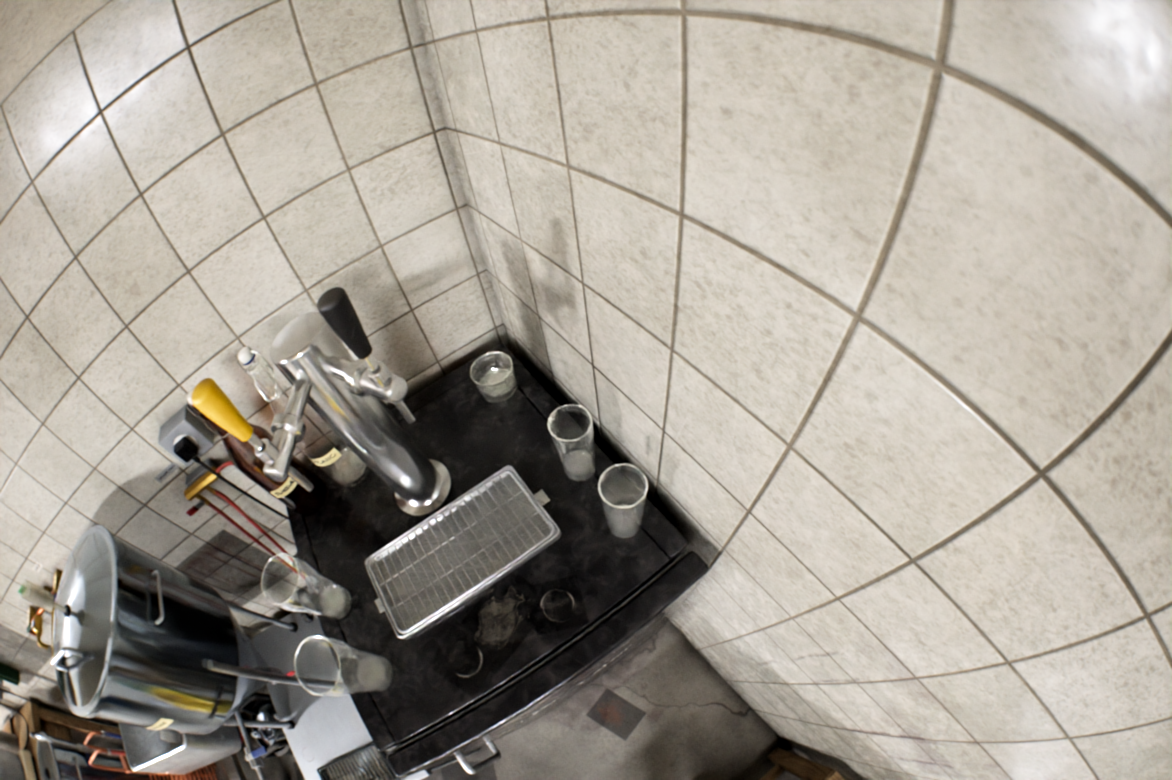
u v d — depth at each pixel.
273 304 0.544
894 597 0.283
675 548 0.575
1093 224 0.064
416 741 0.424
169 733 0.305
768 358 0.296
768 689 0.774
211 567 0.711
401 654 0.501
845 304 0.211
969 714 0.219
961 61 0.078
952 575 0.213
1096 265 0.070
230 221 0.418
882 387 0.216
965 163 0.107
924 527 0.226
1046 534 0.131
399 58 0.427
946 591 0.222
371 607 0.547
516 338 0.883
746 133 0.198
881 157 0.142
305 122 0.408
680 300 0.350
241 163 0.380
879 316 0.194
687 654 1.197
